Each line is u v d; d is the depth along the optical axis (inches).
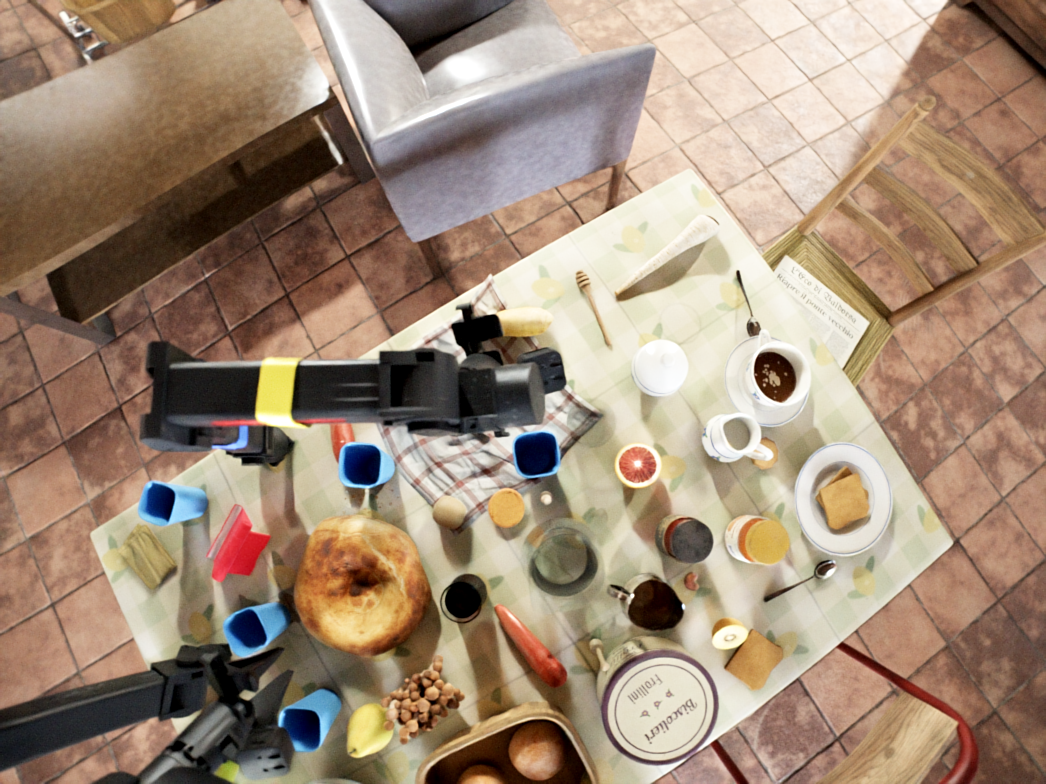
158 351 15.16
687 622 29.83
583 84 41.52
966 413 63.28
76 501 60.08
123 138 51.62
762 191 69.72
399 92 41.81
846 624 29.69
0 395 62.98
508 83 39.89
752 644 29.22
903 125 34.34
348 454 28.80
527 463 31.63
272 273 66.70
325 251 67.36
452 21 51.18
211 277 66.63
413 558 29.12
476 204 52.51
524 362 21.61
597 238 34.88
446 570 30.44
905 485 31.51
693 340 33.45
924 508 31.19
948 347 65.24
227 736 18.45
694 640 29.60
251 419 15.83
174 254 60.48
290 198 69.10
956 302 66.67
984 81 75.17
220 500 31.09
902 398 63.66
